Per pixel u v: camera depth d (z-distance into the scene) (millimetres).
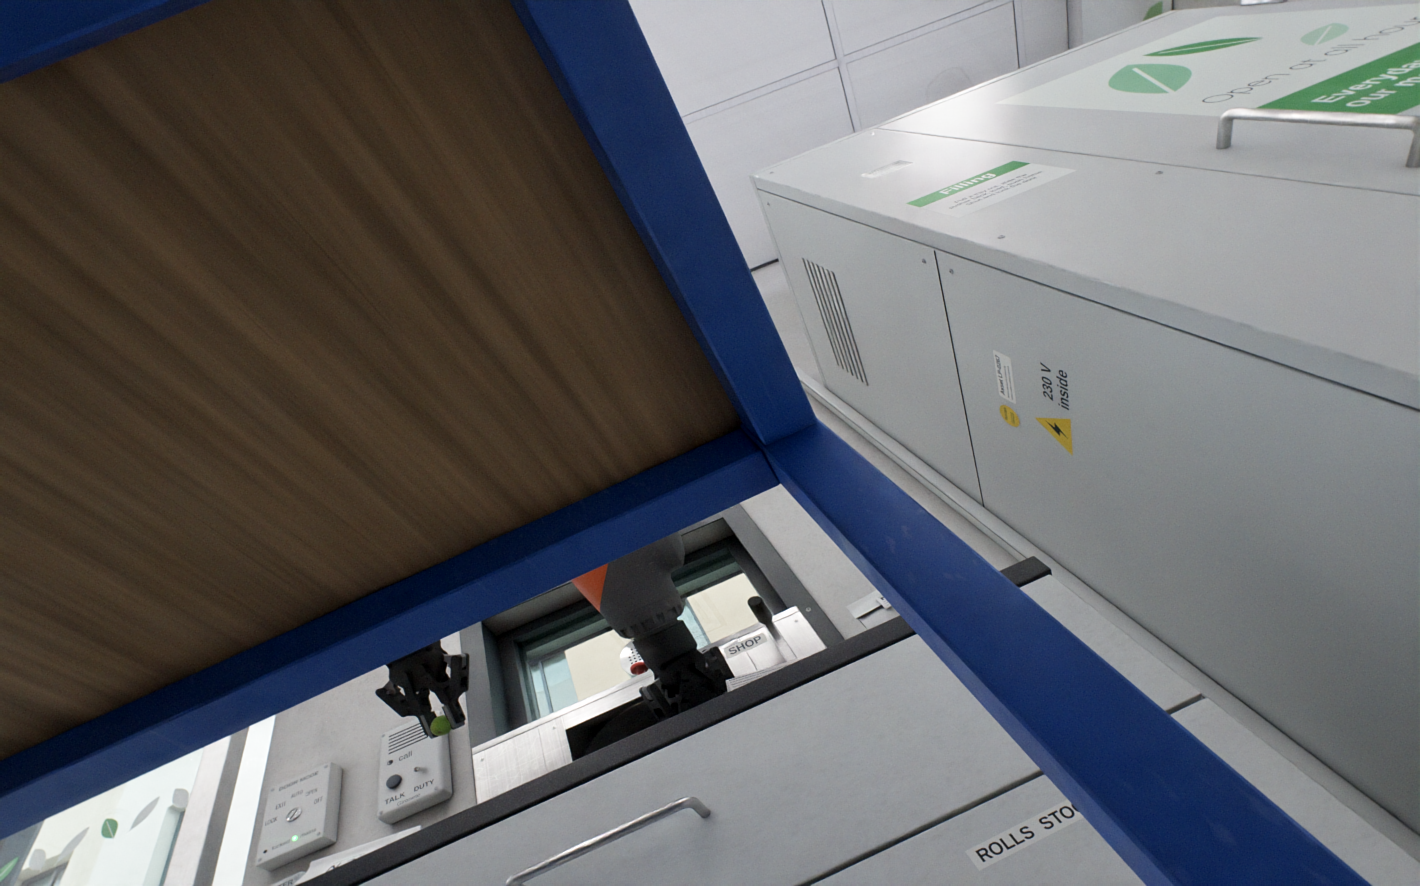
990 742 588
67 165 272
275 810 1179
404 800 1119
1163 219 745
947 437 1232
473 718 1251
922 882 520
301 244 312
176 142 278
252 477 366
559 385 390
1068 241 767
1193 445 695
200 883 1077
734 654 1112
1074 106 1133
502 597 418
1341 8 1142
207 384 334
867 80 2322
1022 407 947
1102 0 2251
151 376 324
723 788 623
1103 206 811
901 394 1312
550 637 1516
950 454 1264
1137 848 204
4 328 296
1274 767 514
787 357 382
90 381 318
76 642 390
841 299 1309
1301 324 545
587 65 275
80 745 402
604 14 267
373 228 317
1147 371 694
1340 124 718
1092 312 717
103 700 417
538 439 406
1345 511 579
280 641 419
